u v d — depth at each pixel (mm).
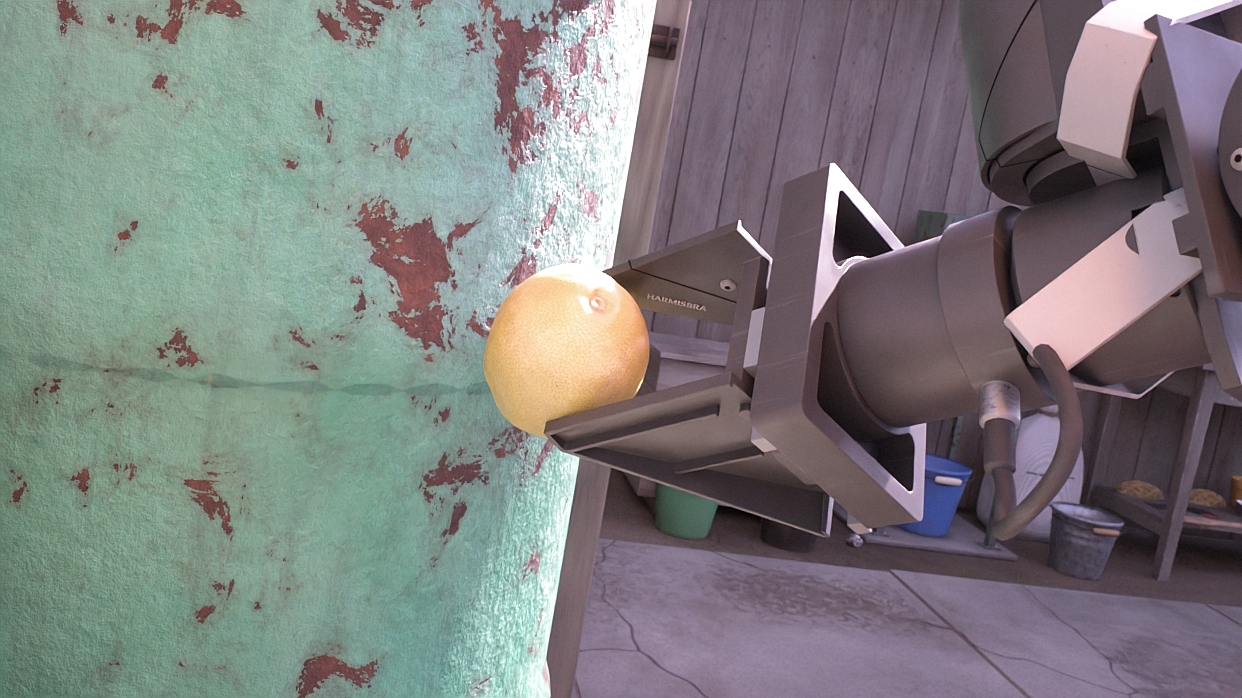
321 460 565
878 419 358
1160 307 297
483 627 669
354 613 593
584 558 1569
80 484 528
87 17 499
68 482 527
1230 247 274
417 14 547
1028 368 321
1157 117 291
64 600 535
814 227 364
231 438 543
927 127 4073
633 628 2643
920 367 338
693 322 4035
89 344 515
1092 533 3670
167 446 534
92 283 516
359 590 592
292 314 543
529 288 394
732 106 3939
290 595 571
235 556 554
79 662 541
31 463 524
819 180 376
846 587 3204
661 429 372
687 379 3548
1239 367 293
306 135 531
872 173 4063
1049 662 2902
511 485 662
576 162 649
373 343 562
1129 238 300
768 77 3946
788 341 342
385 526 593
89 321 512
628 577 2972
